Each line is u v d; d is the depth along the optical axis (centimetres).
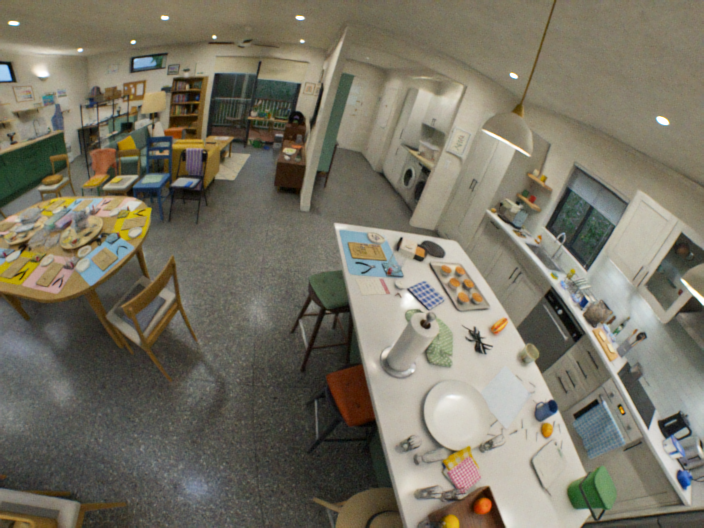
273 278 234.4
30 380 61.5
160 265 198.9
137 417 96.6
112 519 42.3
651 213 105.3
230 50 369.6
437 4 101.2
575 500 43.0
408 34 194.9
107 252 100.0
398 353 84.5
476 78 252.2
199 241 241.6
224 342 168.4
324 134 283.1
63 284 71.2
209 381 141.0
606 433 96.0
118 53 255.6
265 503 90.6
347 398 98.3
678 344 83.0
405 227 388.5
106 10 79.7
